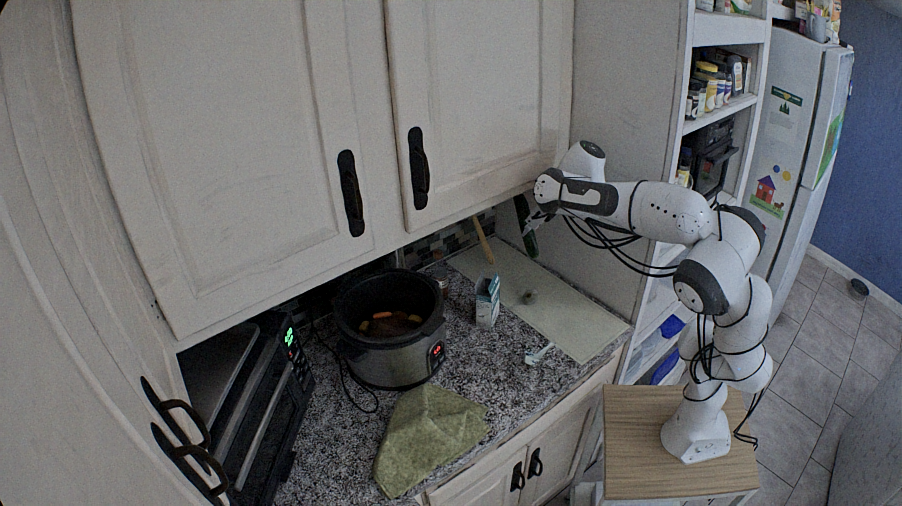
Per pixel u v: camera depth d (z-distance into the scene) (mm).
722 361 886
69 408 190
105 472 198
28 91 248
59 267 264
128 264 602
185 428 534
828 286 2642
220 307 804
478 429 1054
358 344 1070
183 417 551
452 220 1113
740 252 682
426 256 1562
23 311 171
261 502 841
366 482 956
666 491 997
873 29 1751
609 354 1264
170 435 418
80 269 325
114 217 614
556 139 1182
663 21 855
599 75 1072
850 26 1917
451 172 1017
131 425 299
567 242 1426
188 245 713
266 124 713
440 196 1029
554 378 1180
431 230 1086
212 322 805
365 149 881
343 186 862
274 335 962
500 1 876
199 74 598
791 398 1964
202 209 704
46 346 191
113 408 280
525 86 1032
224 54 609
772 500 1525
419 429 1014
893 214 2153
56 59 366
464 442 1024
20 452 109
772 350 2261
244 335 947
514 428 1093
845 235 2612
